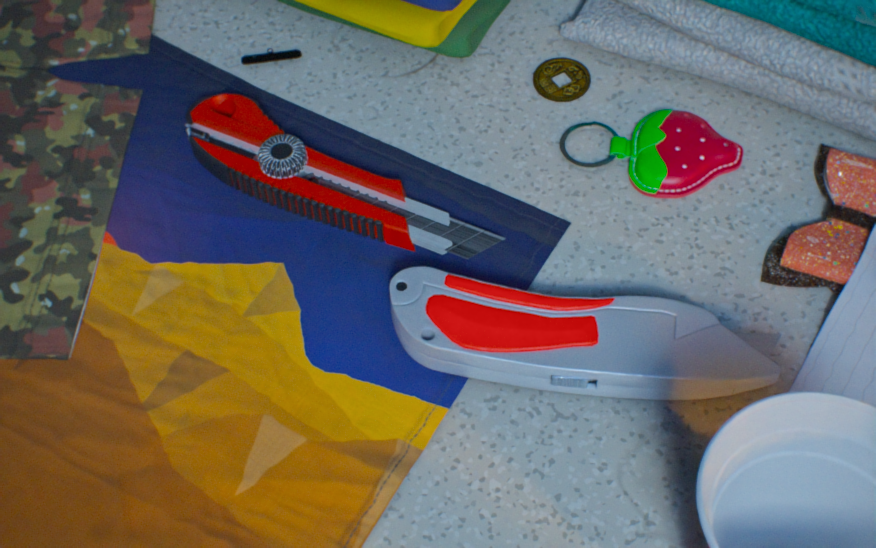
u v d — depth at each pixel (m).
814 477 0.448
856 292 0.566
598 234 0.602
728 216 0.606
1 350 0.568
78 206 0.615
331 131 0.644
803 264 0.574
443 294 0.554
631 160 0.623
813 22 0.583
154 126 0.649
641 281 0.585
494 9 0.675
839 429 0.428
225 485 0.530
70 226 0.607
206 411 0.549
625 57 0.669
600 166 0.622
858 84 0.597
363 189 0.609
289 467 0.533
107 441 0.545
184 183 0.623
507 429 0.543
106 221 0.608
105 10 0.694
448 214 0.598
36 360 0.568
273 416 0.547
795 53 0.604
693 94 0.652
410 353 0.557
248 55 0.672
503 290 0.555
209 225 0.609
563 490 0.526
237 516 0.522
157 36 0.688
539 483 0.528
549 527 0.516
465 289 0.555
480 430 0.543
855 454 0.432
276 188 0.602
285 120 0.649
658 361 0.537
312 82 0.665
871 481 0.434
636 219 0.606
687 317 0.550
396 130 0.644
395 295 0.555
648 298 0.554
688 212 0.608
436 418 0.543
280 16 0.694
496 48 0.676
